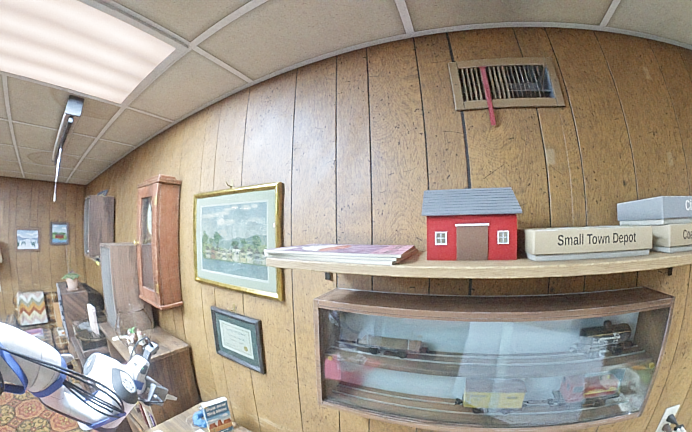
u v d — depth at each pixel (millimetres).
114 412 330
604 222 406
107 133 1045
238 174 865
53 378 206
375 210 650
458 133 567
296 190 753
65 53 380
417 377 568
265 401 794
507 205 376
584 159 431
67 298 1230
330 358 551
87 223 1325
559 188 461
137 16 395
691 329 228
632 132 362
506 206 375
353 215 674
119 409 336
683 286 268
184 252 1007
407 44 623
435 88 591
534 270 292
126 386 388
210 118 969
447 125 578
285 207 768
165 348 894
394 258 386
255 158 832
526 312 381
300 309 733
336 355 561
